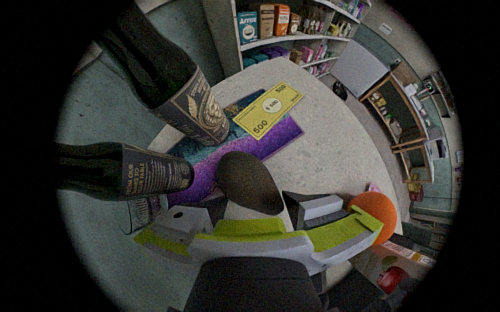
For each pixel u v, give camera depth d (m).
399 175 1.024
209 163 0.159
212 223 0.073
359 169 0.158
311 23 0.303
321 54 0.741
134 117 0.237
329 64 1.049
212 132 0.111
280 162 0.161
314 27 0.344
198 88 0.059
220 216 0.093
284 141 0.164
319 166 0.160
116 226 0.060
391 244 0.053
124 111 0.183
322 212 0.061
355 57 0.726
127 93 0.208
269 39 0.363
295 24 0.301
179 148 0.163
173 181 0.100
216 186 0.153
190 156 0.161
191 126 0.081
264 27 0.283
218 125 0.112
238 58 0.413
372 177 0.154
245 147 0.162
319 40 0.503
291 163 0.161
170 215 0.055
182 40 0.264
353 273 0.101
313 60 0.755
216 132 0.118
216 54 0.495
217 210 0.089
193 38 0.294
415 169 0.777
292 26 0.314
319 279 0.099
